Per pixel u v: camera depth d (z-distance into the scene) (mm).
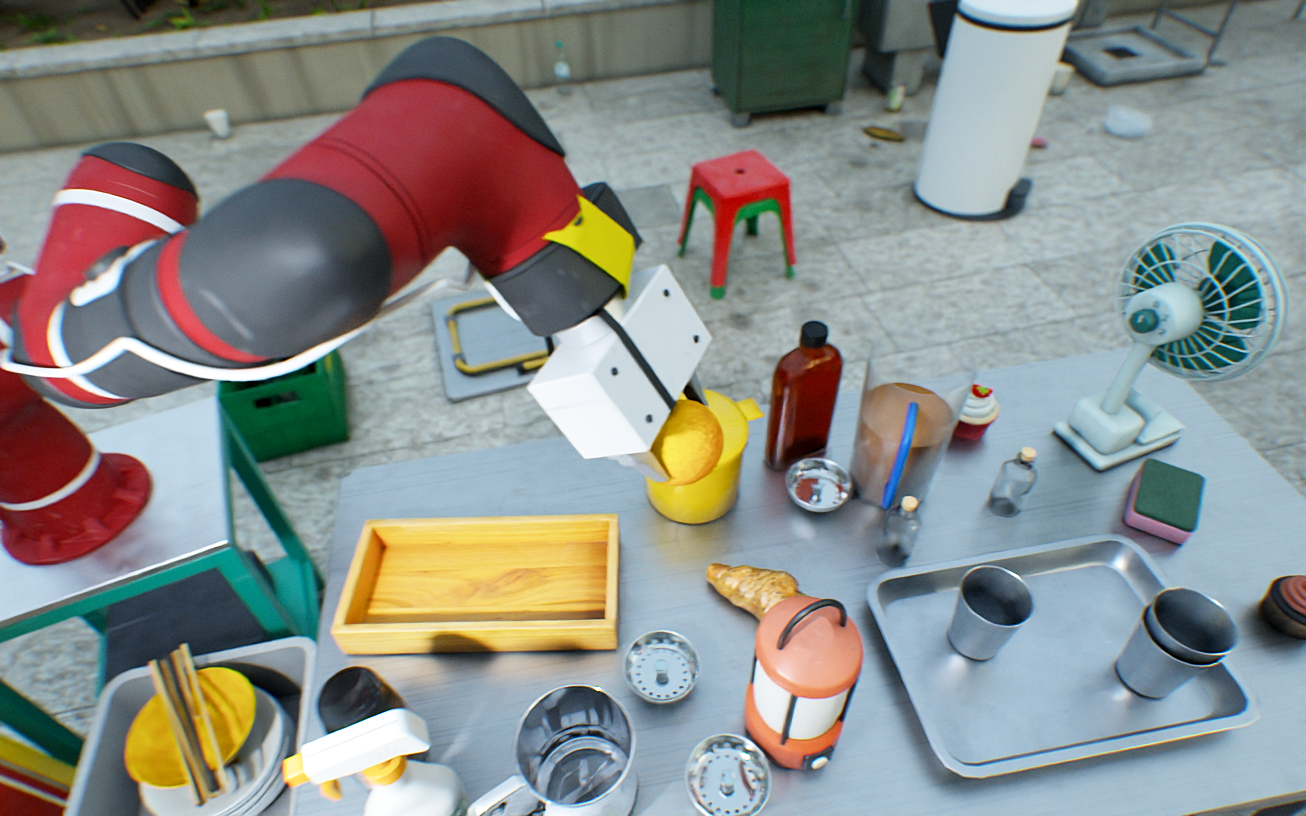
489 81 423
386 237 371
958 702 776
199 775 907
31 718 1173
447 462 1052
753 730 737
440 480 1029
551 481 1017
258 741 1032
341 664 847
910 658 812
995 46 2377
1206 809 695
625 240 496
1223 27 3436
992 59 2403
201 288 380
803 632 644
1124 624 825
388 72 414
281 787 1024
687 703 793
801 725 680
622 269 489
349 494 1021
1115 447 957
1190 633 749
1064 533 912
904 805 712
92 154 645
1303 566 863
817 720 673
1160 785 711
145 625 1405
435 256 416
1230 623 705
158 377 478
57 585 1065
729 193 2319
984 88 2467
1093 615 835
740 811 706
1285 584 802
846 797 720
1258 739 735
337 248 352
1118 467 978
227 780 999
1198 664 702
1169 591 732
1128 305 869
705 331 564
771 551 919
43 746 1220
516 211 441
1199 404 1046
